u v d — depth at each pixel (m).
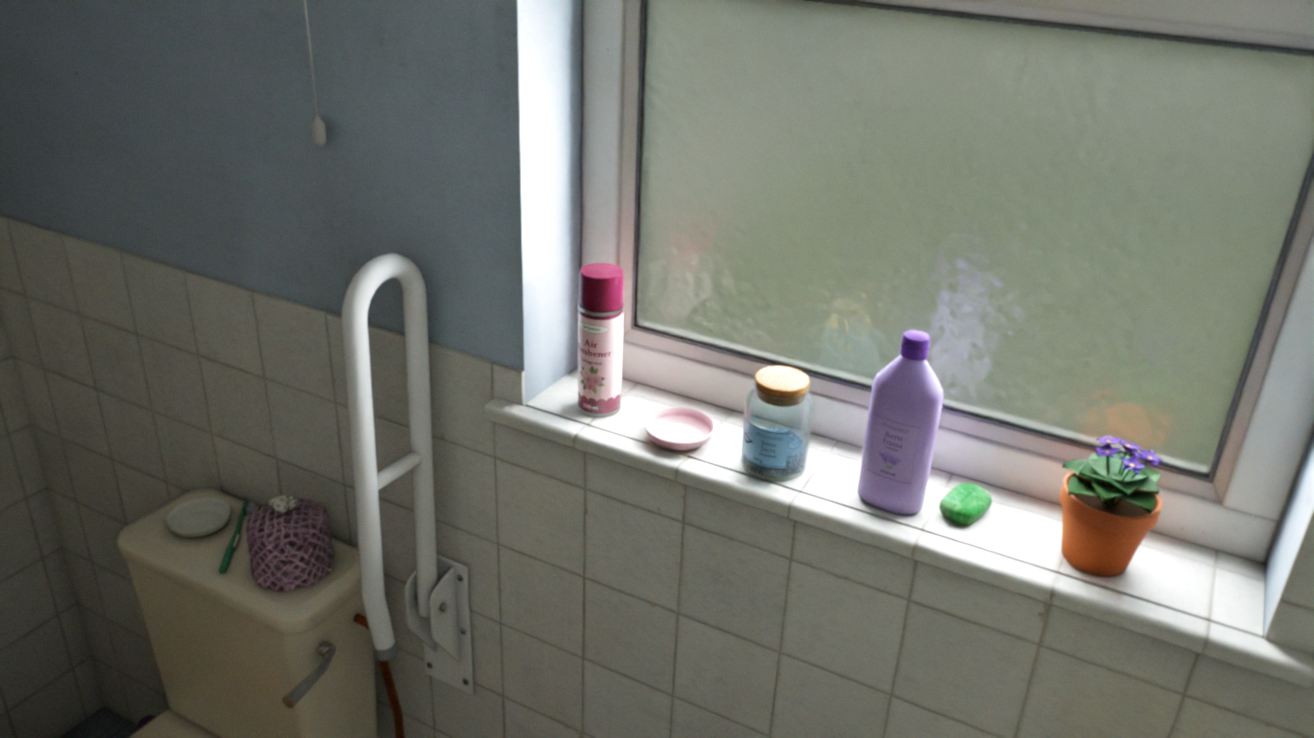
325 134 1.398
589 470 1.417
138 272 1.733
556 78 1.308
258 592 1.599
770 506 1.258
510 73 1.242
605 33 1.314
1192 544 1.201
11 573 2.145
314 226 1.501
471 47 1.255
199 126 1.537
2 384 2.029
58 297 1.876
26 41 1.654
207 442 1.825
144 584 1.727
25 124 1.738
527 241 1.341
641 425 1.394
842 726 1.374
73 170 1.723
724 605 1.393
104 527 2.114
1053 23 1.087
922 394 1.158
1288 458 1.118
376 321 1.514
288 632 1.566
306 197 1.486
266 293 1.607
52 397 2.018
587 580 1.500
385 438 1.594
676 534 1.386
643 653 1.502
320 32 1.358
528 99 1.266
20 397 2.068
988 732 1.266
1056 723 1.216
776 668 1.391
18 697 2.231
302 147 1.452
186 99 1.528
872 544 1.209
